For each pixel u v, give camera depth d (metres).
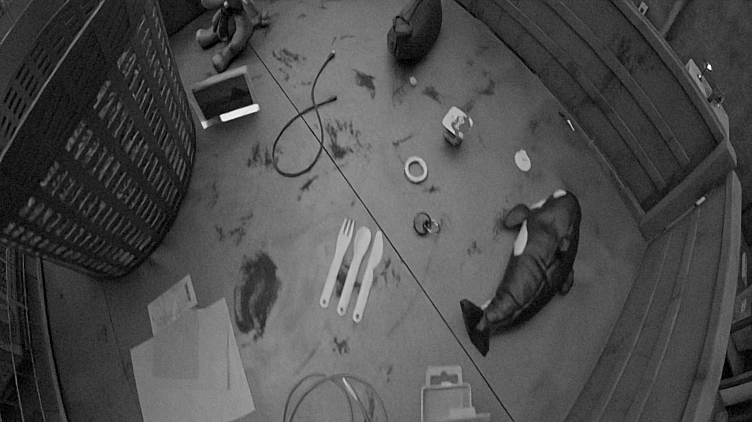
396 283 0.644
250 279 0.646
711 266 0.316
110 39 0.326
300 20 0.932
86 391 0.534
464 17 0.944
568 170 0.741
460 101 0.809
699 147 0.445
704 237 0.377
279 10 0.957
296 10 0.953
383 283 0.644
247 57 0.877
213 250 0.667
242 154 0.753
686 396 0.238
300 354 0.595
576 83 0.742
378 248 0.667
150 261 0.656
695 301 0.325
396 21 0.723
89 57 0.293
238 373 0.578
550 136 0.777
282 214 0.696
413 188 0.717
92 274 0.580
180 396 0.555
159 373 0.568
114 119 0.402
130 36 0.383
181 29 0.963
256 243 0.673
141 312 0.613
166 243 0.672
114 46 0.342
